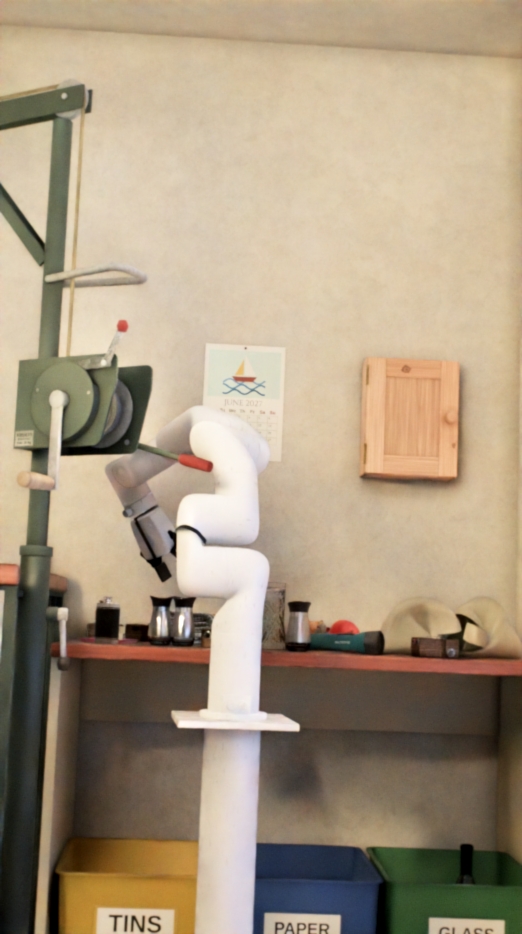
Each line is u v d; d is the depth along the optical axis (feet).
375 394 10.327
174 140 10.794
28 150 10.713
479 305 10.773
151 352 10.568
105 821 10.102
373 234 10.794
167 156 10.774
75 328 10.556
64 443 7.723
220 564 7.544
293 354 10.633
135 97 10.820
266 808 10.183
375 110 10.925
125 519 10.393
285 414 10.569
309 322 10.673
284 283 10.701
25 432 7.886
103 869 9.711
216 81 10.877
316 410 10.588
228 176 10.784
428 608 9.457
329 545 10.461
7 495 10.363
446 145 10.924
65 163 8.231
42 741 9.764
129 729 10.197
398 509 10.528
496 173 10.919
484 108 10.983
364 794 10.239
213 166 10.787
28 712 7.771
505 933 8.568
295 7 10.296
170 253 10.677
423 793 10.266
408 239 10.806
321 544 10.458
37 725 7.806
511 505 10.585
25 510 10.356
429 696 10.295
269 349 10.615
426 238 10.816
